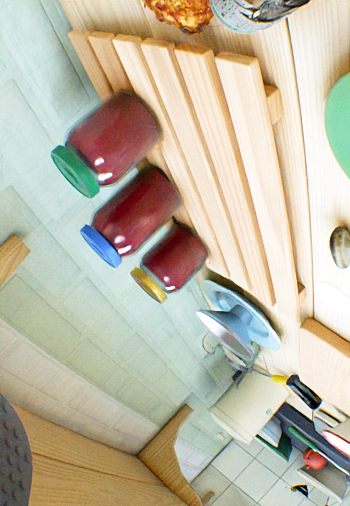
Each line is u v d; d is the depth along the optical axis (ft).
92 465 2.392
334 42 0.759
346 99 0.782
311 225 1.364
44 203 1.832
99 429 3.059
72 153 1.276
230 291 2.358
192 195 1.661
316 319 1.917
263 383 3.553
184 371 3.607
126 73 1.330
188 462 5.061
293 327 2.238
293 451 5.512
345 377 1.983
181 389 3.743
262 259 1.648
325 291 1.634
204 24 0.939
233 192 1.391
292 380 2.915
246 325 2.537
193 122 1.249
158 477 3.572
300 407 3.779
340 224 1.233
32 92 1.546
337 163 1.043
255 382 3.577
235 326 2.406
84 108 1.759
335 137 0.889
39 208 1.834
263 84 1.013
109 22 1.287
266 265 1.698
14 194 1.698
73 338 2.379
